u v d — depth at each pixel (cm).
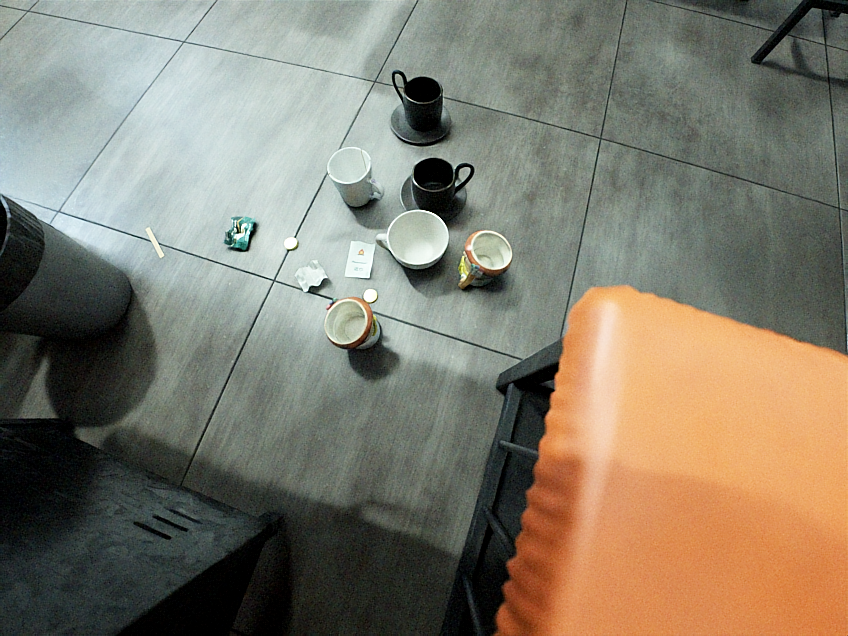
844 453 18.0
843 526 16.6
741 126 81.9
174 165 79.3
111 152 80.8
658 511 17.6
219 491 59.1
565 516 18.6
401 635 52.9
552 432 21.7
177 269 71.5
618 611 16.5
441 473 59.9
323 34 91.6
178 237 73.7
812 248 72.1
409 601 54.3
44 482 40.8
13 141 82.4
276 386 64.4
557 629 16.7
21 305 49.9
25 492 37.5
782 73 87.3
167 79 87.6
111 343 66.9
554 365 35.0
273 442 61.5
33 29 94.7
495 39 90.5
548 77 86.4
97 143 81.7
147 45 91.6
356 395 63.9
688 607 16.0
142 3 97.0
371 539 57.0
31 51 92.0
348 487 59.4
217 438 61.7
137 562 33.5
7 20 96.2
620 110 83.2
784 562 16.1
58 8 97.3
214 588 39.7
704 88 85.5
